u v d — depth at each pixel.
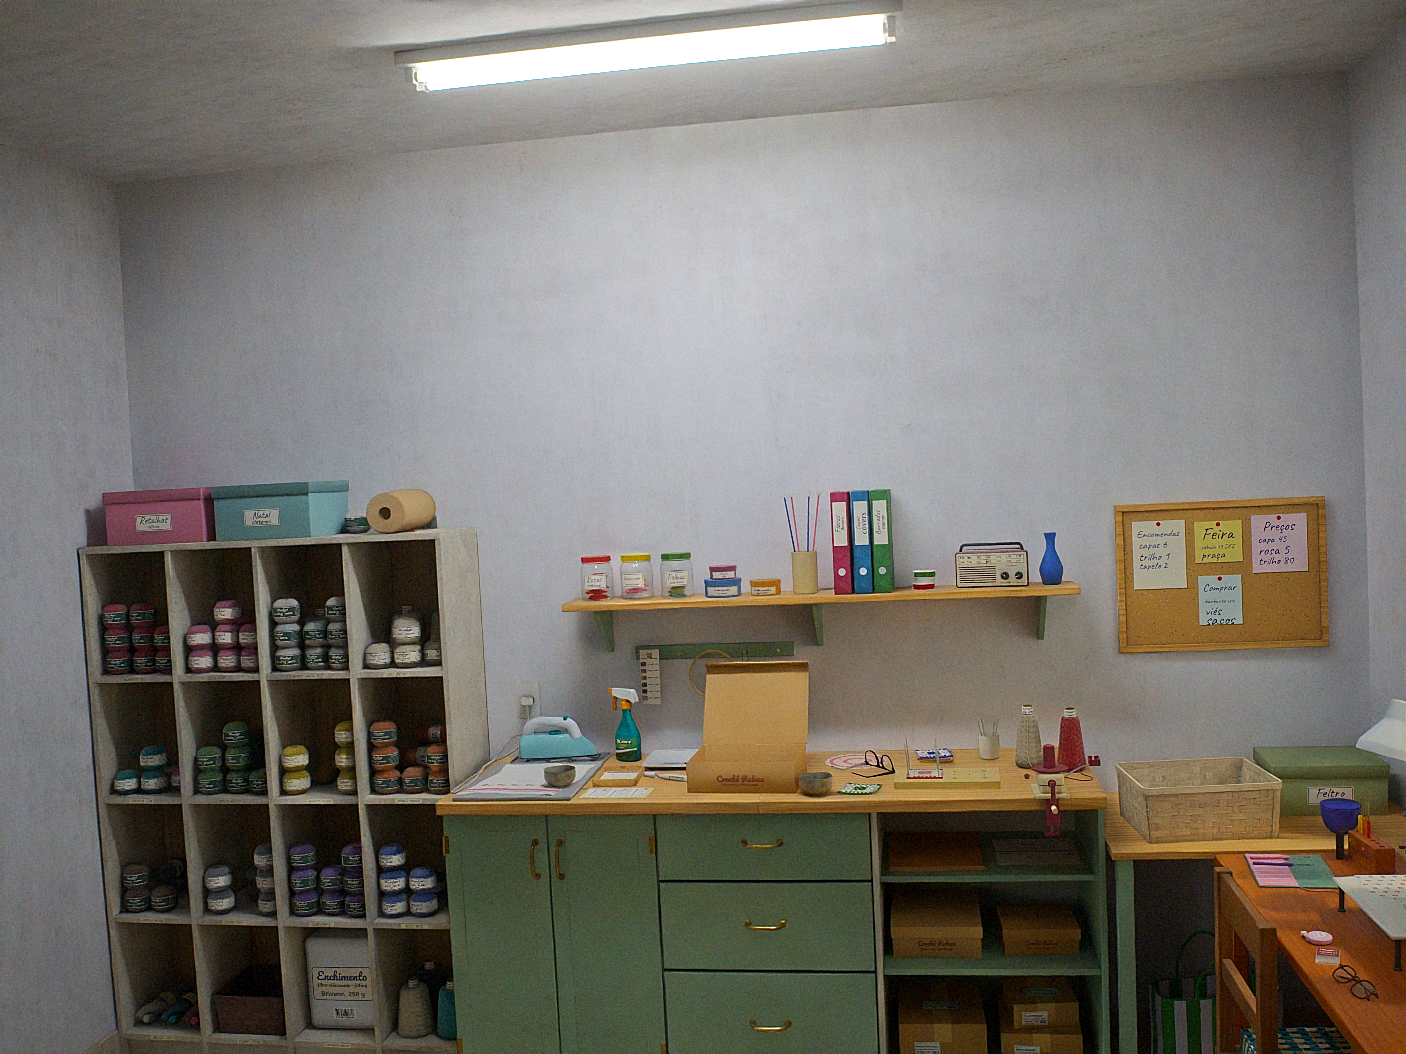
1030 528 3.860
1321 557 3.712
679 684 4.051
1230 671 3.786
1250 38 3.342
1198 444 3.772
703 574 4.023
